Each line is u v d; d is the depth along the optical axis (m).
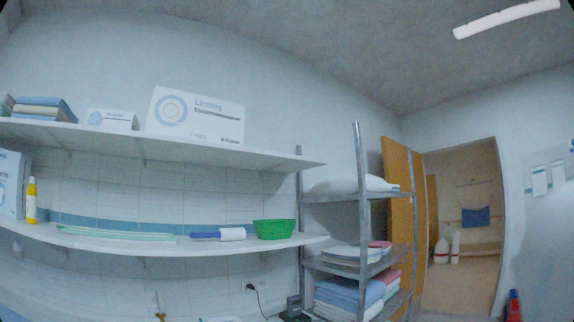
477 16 0.603
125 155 0.635
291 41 1.196
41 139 0.323
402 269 1.389
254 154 0.698
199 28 0.938
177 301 0.644
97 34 0.551
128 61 0.680
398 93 1.783
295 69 1.336
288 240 0.742
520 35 0.480
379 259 0.891
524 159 0.962
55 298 0.262
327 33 1.111
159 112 0.546
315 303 0.970
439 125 1.891
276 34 1.127
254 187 0.984
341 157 1.438
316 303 0.966
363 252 0.727
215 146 0.601
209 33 0.975
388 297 0.964
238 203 0.918
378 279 1.003
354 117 1.658
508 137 1.142
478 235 2.733
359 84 1.696
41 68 0.329
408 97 1.834
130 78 0.688
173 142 0.531
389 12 0.857
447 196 3.551
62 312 0.255
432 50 1.088
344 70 1.506
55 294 0.271
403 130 2.317
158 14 0.781
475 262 2.434
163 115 0.553
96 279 0.452
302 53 1.321
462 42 0.894
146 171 0.695
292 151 1.177
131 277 0.557
